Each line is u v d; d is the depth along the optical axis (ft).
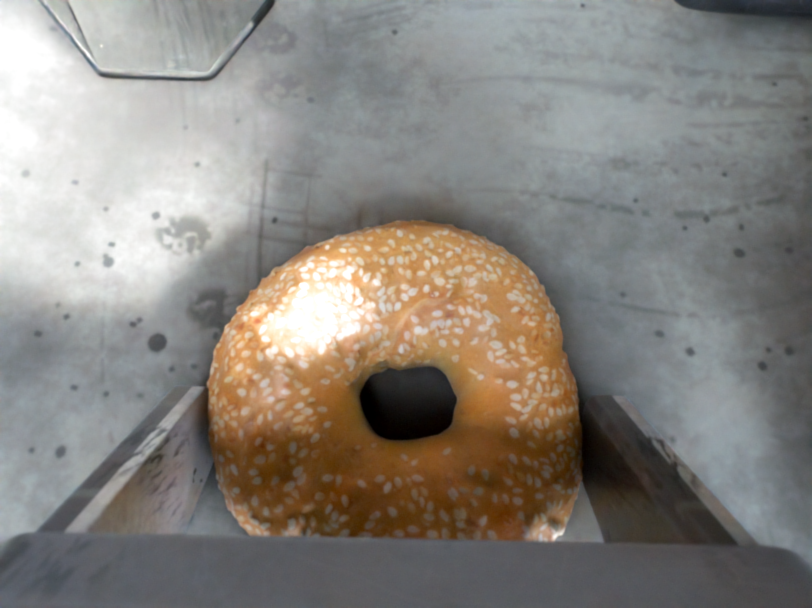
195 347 0.472
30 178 0.510
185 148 0.520
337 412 0.390
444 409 0.461
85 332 0.474
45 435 0.452
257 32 0.554
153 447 0.330
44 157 0.516
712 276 0.493
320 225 0.502
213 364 0.405
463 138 0.526
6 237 0.495
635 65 0.549
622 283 0.491
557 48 0.553
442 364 0.427
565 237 0.501
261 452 0.367
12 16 0.555
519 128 0.529
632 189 0.514
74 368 0.466
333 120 0.529
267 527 0.360
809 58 0.553
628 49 0.553
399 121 0.530
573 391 0.413
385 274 0.397
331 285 0.394
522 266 0.436
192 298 0.483
